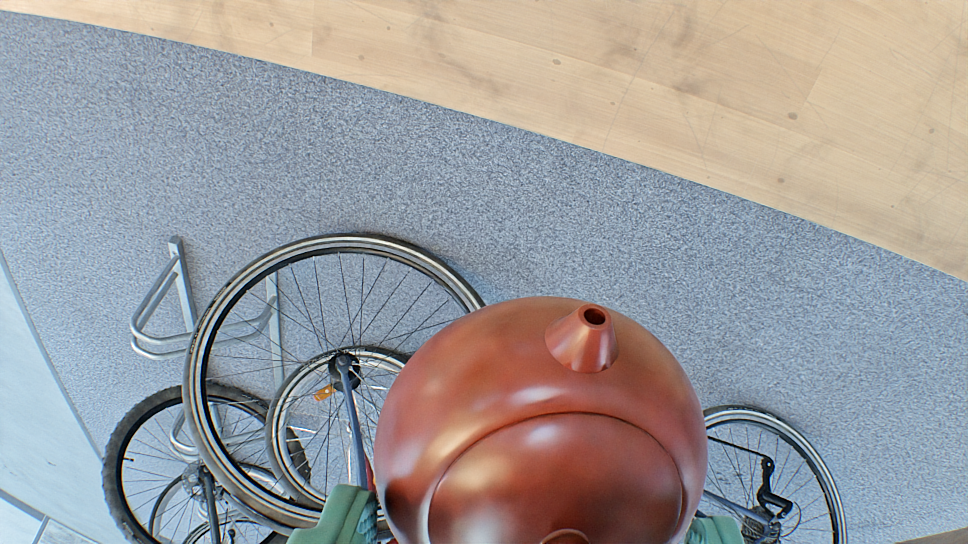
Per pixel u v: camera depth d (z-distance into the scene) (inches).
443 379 6.76
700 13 12.48
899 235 14.73
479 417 6.42
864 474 75.00
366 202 62.14
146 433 113.53
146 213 70.51
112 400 107.78
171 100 58.55
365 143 57.41
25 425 134.79
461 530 6.44
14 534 190.95
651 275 60.51
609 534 6.41
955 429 65.69
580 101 14.52
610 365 6.58
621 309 64.35
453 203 59.92
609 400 6.44
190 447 82.60
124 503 75.60
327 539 5.91
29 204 74.96
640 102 14.19
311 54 15.15
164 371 94.65
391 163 58.32
